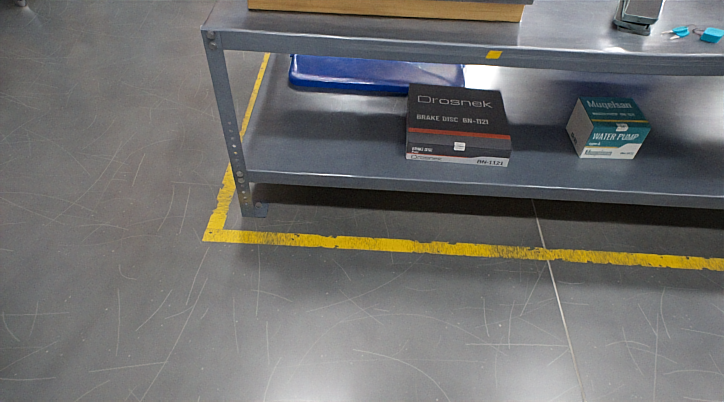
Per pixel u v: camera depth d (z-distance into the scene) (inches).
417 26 44.89
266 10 45.56
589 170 57.68
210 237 58.44
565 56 43.62
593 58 43.68
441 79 67.81
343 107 63.78
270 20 44.35
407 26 44.81
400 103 64.94
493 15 45.73
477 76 70.07
